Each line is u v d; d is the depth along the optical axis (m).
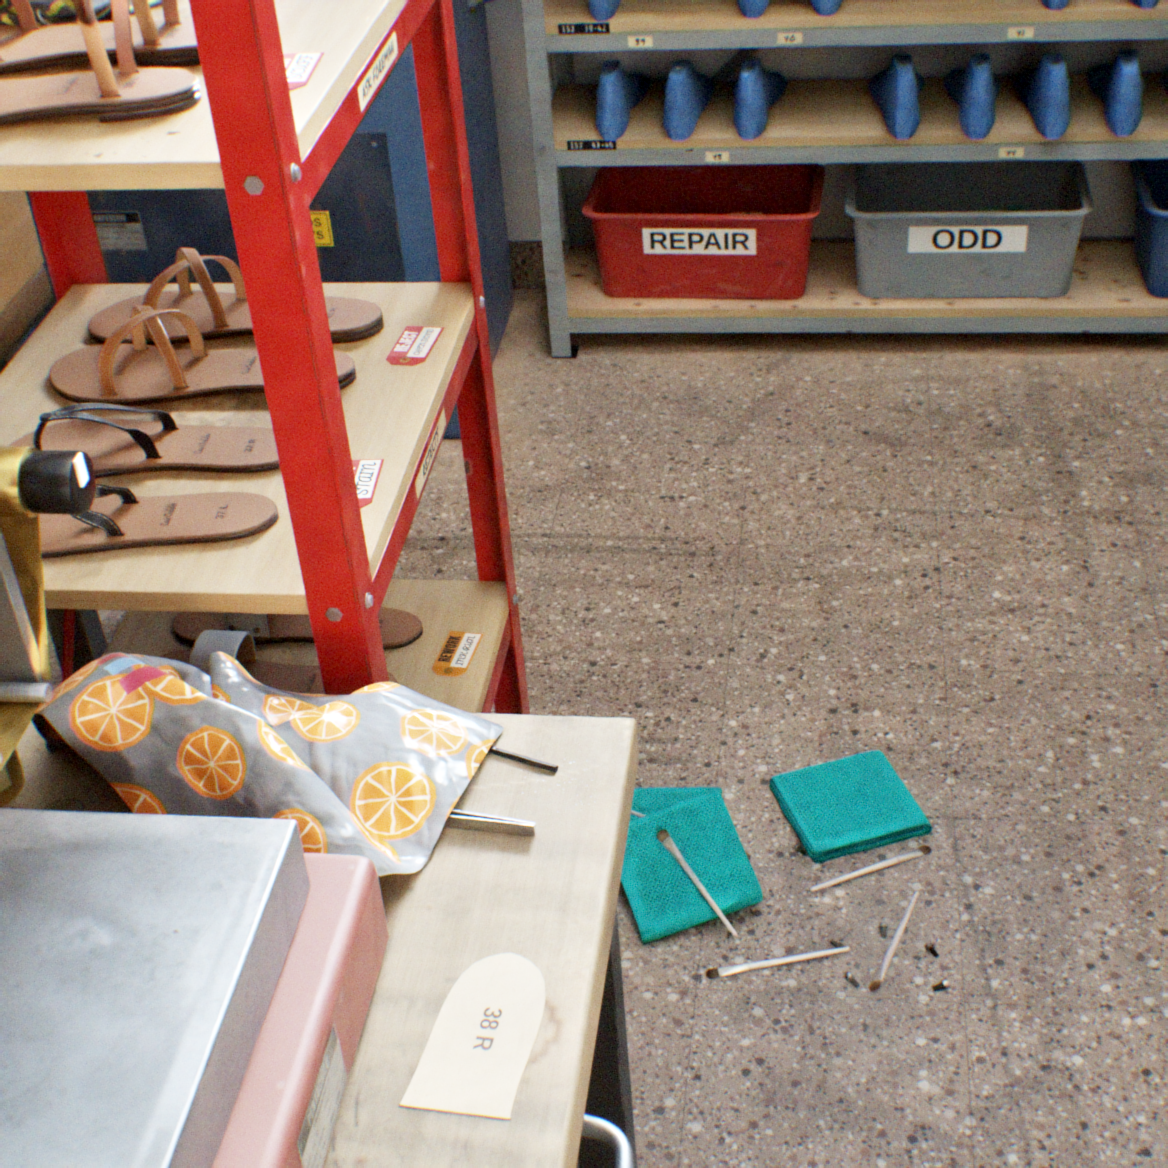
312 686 1.692
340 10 1.272
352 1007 0.935
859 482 2.856
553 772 1.129
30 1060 0.811
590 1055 0.974
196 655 1.667
